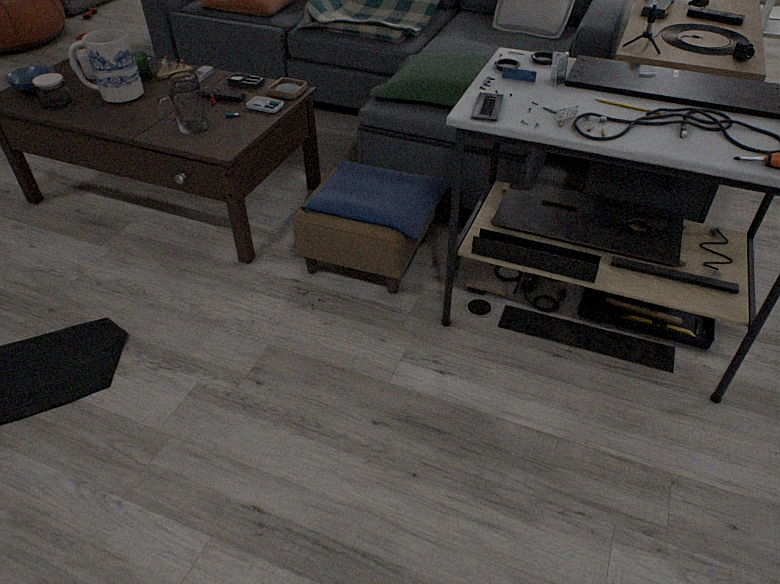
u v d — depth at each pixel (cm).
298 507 154.8
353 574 142.4
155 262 226.7
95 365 188.8
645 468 162.9
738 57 174.9
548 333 199.1
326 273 222.0
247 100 227.3
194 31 304.3
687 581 141.1
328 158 282.3
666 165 139.1
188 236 238.5
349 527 150.8
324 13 279.6
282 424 173.4
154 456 165.7
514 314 205.7
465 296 212.9
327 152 286.4
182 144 202.9
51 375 186.1
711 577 141.8
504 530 150.2
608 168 203.2
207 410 177.0
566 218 191.7
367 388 182.9
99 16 425.3
